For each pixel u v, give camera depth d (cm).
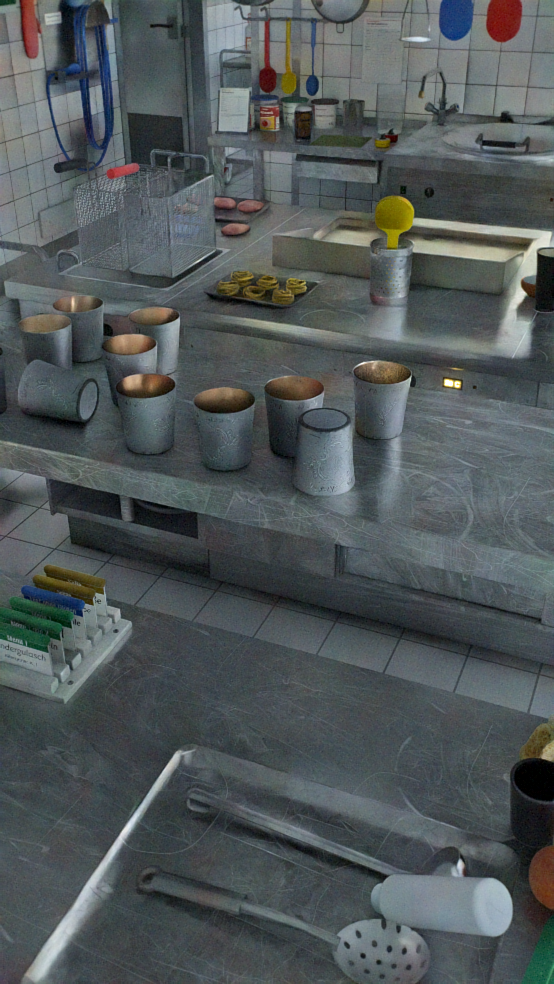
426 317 244.5
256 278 268.5
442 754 123.0
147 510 308.9
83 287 264.6
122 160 622.7
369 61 496.4
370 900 104.8
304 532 104.0
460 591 265.8
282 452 111.3
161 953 99.6
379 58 493.8
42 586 140.8
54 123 539.1
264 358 251.7
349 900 104.8
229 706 130.5
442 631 281.1
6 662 133.9
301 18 496.0
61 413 117.1
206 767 120.7
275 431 110.3
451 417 120.4
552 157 415.7
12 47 506.6
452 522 99.6
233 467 108.5
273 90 523.0
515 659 274.0
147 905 104.3
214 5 694.6
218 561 302.5
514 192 415.0
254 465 110.1
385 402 111.9
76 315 130.8
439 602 270.4
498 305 251.6
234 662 138.1
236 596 299.4
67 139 564.9
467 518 100.3
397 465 110.0
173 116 767.9
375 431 114.4
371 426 114.2
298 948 100.0
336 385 128.7
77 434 116.7
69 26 544.7
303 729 126.8
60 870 108.5
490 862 108.8
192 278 271.1
